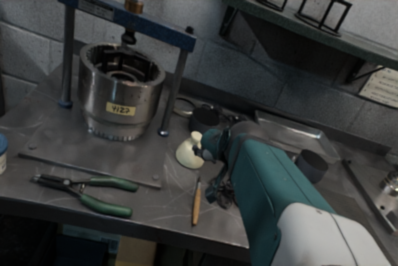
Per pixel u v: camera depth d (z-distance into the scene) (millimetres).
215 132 565
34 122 752
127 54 737
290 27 902
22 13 1054
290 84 1224
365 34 1124
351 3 974
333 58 1169
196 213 684
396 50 1166
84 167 677
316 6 1062
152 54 1140
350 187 1077
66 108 822
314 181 1001
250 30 1100
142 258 1092
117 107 710
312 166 975
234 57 1155
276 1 1049
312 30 909
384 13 1087
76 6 676
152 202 682
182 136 943
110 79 672
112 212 605
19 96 1224
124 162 736
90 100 714
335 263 158
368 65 1191
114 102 702
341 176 1119
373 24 1106
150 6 1046
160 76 784
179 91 1195
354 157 1301
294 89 1237
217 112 1116
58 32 1088
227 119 1139
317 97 1261
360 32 1119
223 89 1228
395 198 1090
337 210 921
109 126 753
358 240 181
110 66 843
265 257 194
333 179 1078
